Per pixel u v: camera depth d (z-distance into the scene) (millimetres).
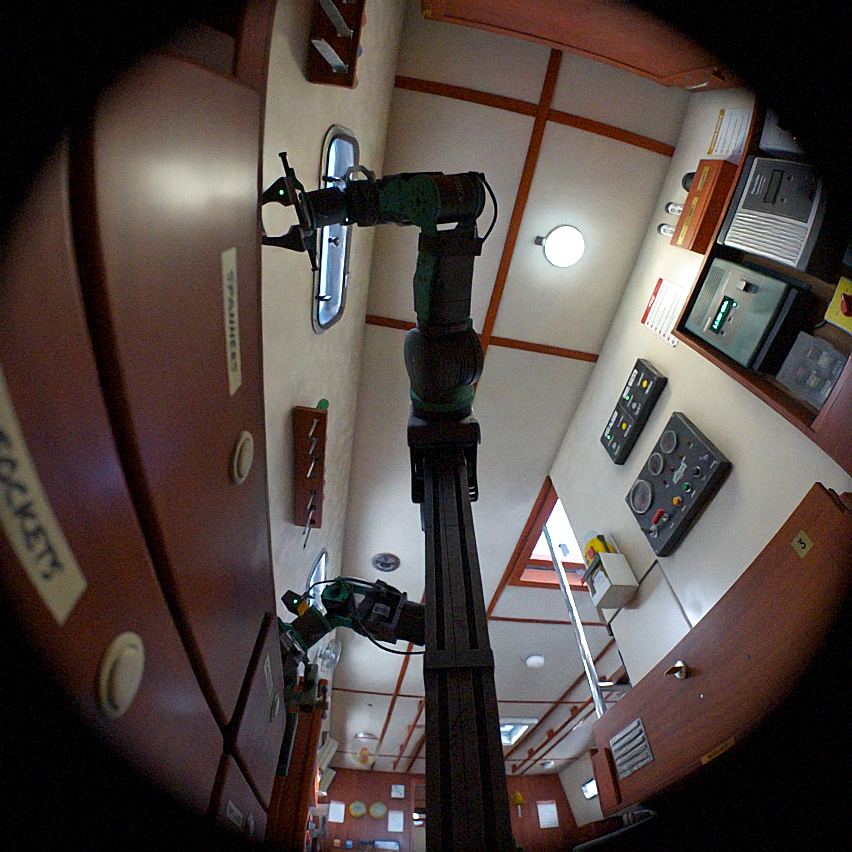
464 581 426
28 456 84
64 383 94
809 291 623
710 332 803
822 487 476
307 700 674
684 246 932
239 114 160
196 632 200
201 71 122
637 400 1121
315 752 740
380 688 2787
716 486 824
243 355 222
